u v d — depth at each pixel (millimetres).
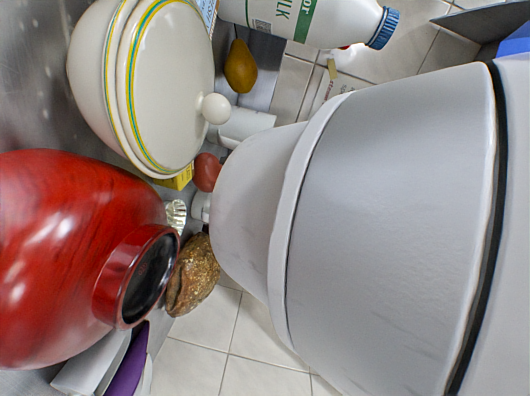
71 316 73
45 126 93
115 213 87
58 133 101
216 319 565
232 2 203
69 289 70
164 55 79
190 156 140
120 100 72
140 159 96
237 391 429
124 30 65
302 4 191
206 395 408
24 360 64
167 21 76
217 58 277
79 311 76
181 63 89
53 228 66
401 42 385
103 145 133
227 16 224
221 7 212
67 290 69
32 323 62
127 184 99
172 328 509
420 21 363
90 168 90
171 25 78
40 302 62
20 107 80
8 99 74
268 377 470
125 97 72
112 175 95
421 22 364
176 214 290
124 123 78
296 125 60
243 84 309
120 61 66
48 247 64
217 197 68
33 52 77
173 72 86
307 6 191
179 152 118
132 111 77
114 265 83
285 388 459
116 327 84
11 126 79
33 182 70
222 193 66
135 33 66
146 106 81
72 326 75
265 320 603
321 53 413
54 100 93
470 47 370
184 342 488
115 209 87
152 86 79
